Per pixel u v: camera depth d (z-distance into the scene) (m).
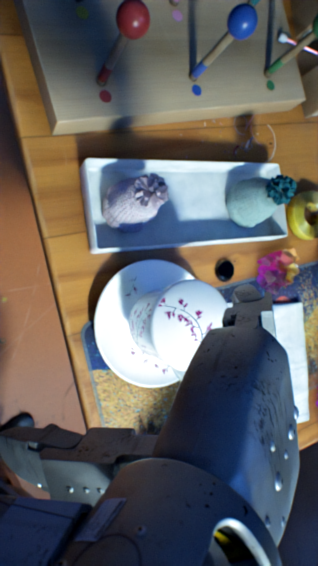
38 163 0.423
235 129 0.537
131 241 0.461
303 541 1.526
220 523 0.100
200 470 0.113
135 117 0.444
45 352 1.148
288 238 0.569
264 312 0.200
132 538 0.092
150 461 0.119
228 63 0.495
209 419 0.133
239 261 0.530
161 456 0.130
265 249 0.550
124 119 0.441
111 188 0.435
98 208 0.446
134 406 0.455
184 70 0.467
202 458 0.123
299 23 0.583
